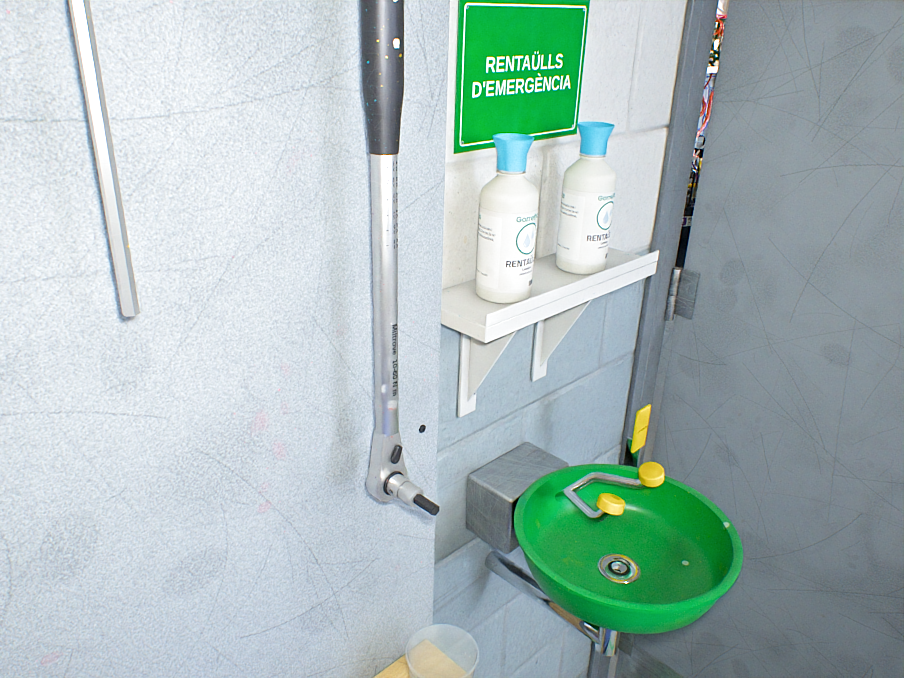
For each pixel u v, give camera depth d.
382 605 0.774
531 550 0.957
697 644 1.566
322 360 0.608
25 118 0.402
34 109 0.404
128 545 0.533
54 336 0.450
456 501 1.114
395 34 0.480
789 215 1.191
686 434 1.442
